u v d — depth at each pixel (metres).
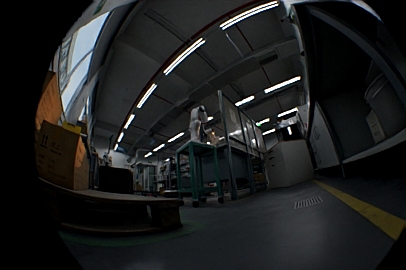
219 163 1.809
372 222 0.079
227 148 1.792
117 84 2.482
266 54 2.059
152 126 3.913
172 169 3.893
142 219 0.495
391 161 0.249
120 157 5.541
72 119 0.811
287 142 2.036
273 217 0.440
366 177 0.364
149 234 0.298
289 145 2.019
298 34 1.449
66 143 0.152
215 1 1.280
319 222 0.236
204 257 0.191
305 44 0.440
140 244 0.201
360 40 0.108
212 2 1.296
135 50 1.603
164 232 0.348
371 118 0.445
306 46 0.452
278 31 2.027
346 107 0.729
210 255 0.201
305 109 2.240
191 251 0.219
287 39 1.743
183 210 0.928
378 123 0.370
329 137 0.824
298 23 0.335
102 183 0.778
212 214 0.714
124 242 0.176
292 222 0.320
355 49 0.341
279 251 0.173
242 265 0.150
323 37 0.364
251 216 0.538
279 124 4.971
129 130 4.976
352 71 0.541
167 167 3.788
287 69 3.255
